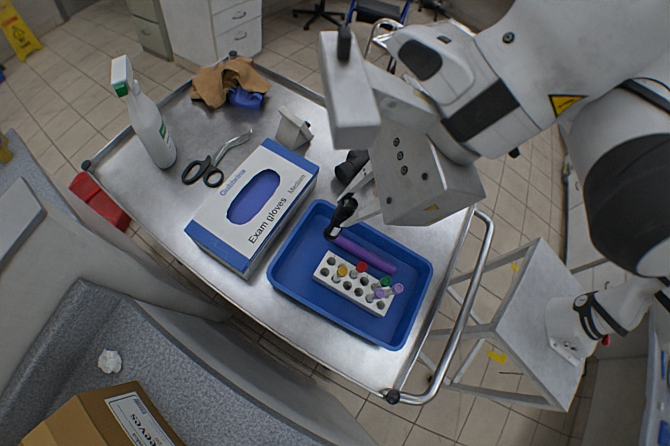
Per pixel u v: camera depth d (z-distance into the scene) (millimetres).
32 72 1457
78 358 275
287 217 467
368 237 496
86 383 272
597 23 82
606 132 115
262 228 412
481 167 1937
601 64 94
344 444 379
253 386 424
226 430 304
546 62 113
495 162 2010
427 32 165
